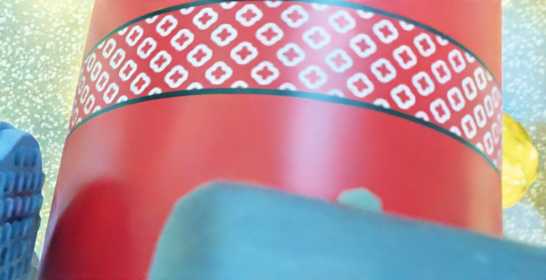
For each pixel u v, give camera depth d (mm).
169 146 99
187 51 104
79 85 127
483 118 106
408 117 97
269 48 99
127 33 114
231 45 101
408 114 97
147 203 98
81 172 111
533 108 507
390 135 95
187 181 96
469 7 108
